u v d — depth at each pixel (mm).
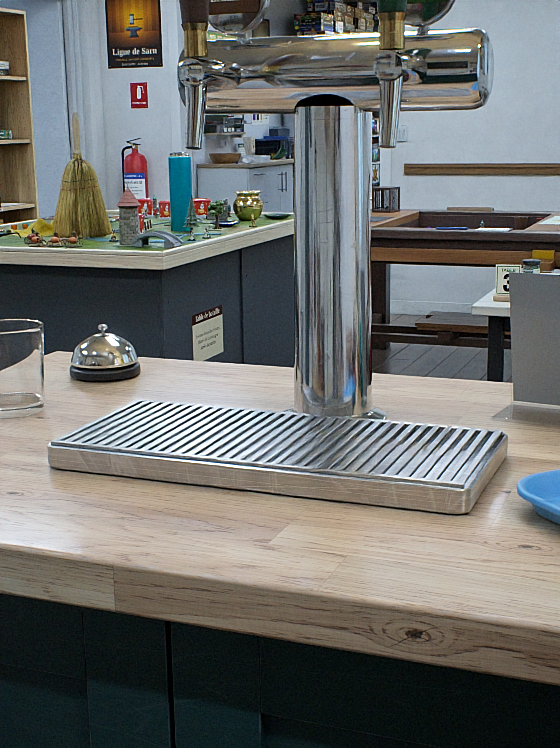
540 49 6551
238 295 3542
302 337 1085
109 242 3300
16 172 6349
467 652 691
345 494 881
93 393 1257
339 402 1084
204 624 759
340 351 1073
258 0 1040
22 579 810
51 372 1367
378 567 758
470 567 755
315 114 1030
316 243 1055
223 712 806
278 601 734
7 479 959
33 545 808
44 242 3331
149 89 7534
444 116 6842
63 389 1278
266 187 9292
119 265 3017
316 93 1030
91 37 7488
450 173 6892
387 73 915
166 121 7539
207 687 806
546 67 6560
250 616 744
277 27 10502
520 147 6714
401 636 706
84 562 785
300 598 727
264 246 3715
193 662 806
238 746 807
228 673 797
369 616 711
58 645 849
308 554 783
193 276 3232
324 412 1088
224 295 3442
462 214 5817
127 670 830
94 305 3132
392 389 1252
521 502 880
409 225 5731
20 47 6165
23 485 942
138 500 900
